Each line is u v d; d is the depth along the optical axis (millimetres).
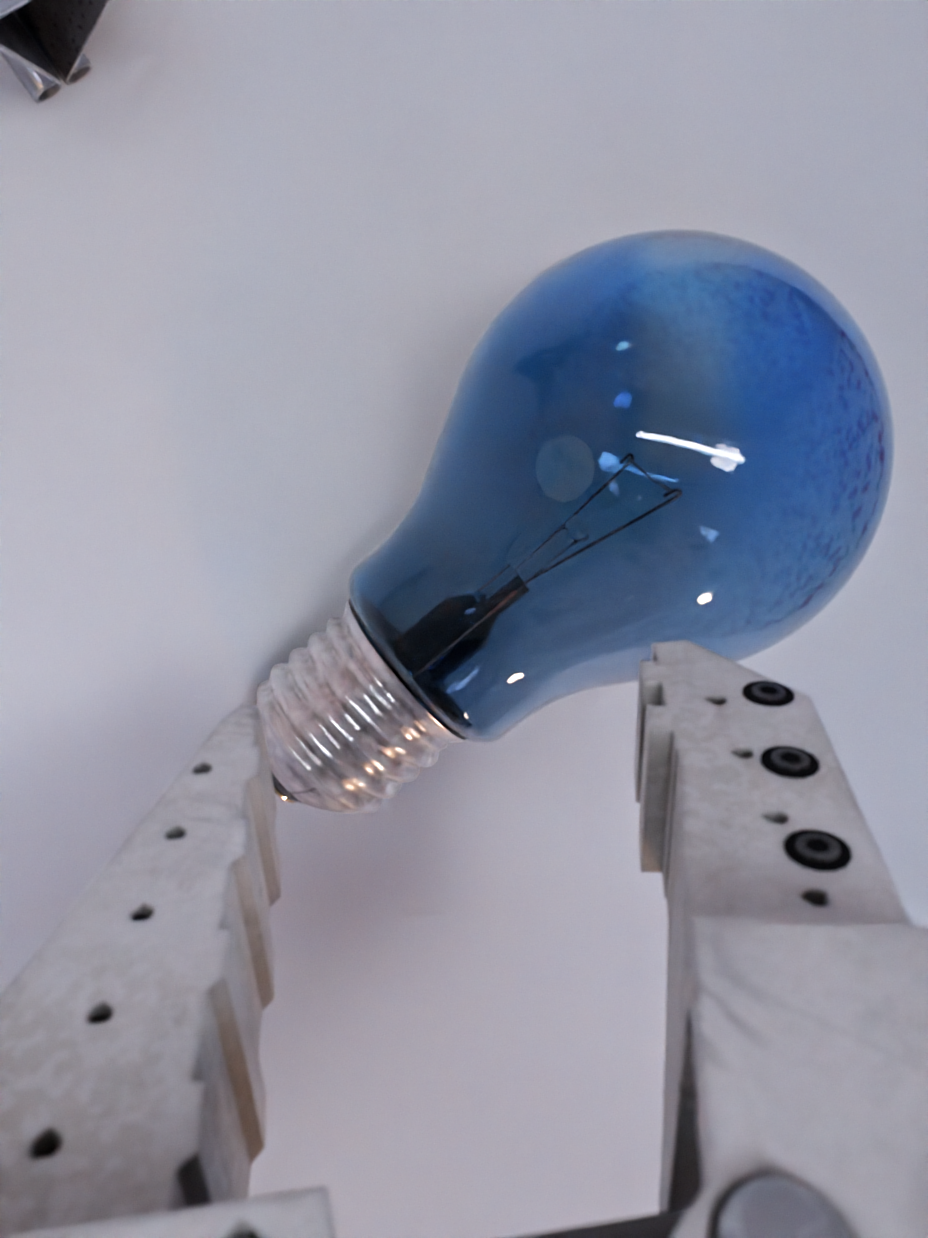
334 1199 170
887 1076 51
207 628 152
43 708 145
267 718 138
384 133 154
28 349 140
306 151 150
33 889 148
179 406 148
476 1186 179
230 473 151
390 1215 174
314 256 152
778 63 177
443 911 171
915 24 186
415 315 159
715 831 82
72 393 142
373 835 165
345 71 151
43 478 142
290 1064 164
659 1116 191
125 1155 60
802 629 191
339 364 155
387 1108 171
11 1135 61
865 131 184
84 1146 60
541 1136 183
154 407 146
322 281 153
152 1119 62
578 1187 187
